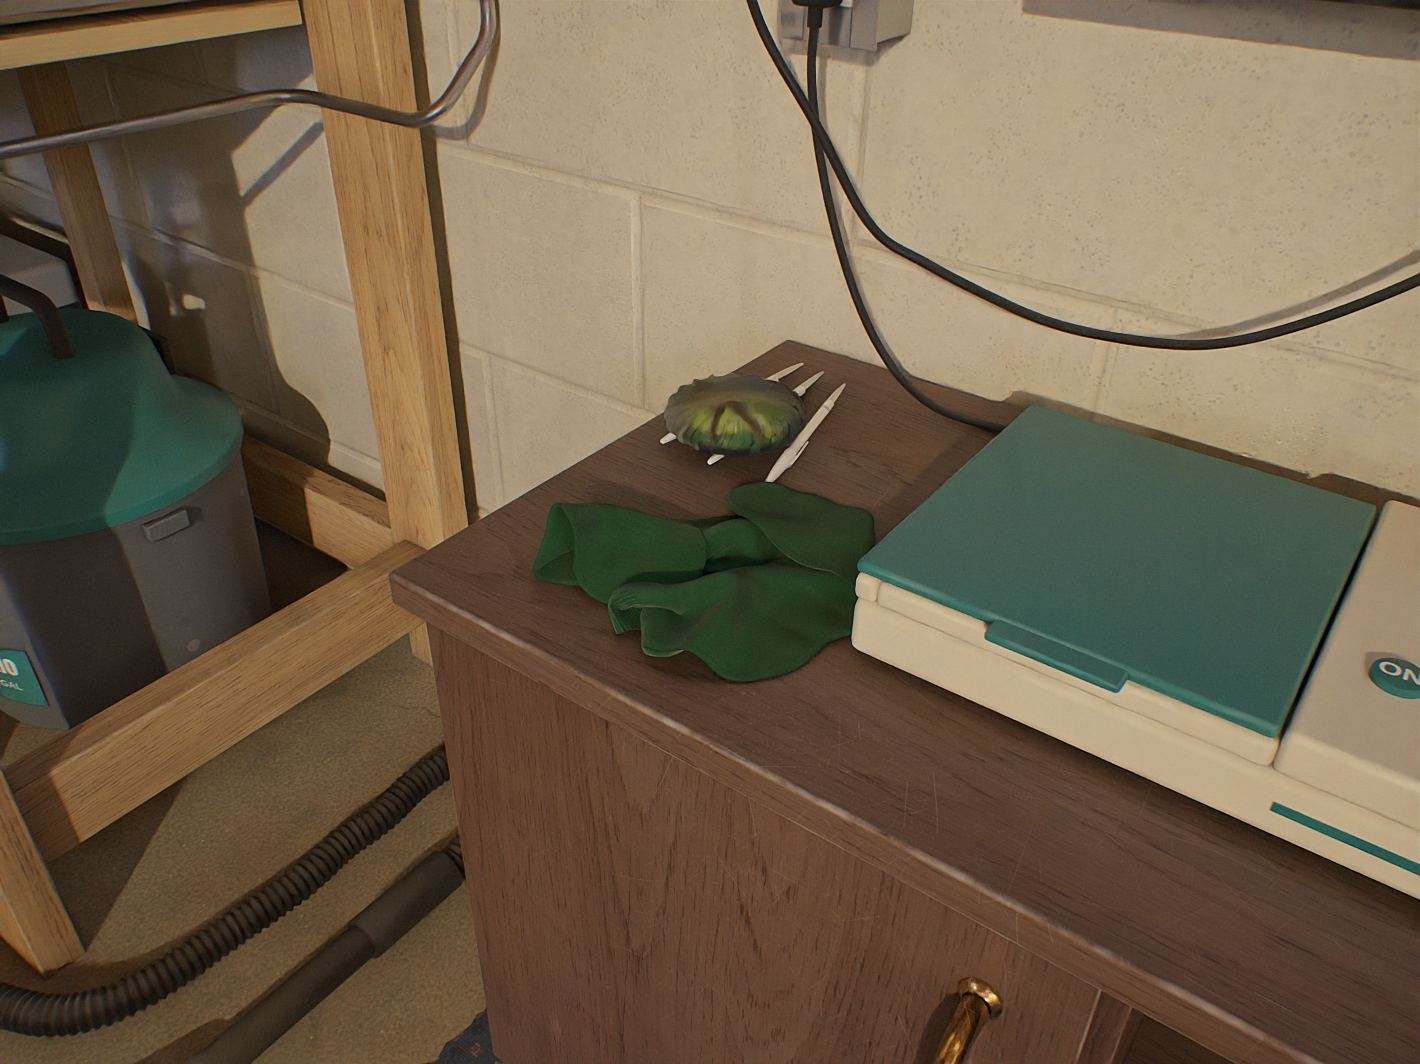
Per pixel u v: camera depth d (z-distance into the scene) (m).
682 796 0.554
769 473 0.690
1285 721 0.449
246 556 1.187
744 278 0.892
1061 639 0.476
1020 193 0.729
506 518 0.653
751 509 0.642
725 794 0.532
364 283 1.078
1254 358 0.689
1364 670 0.462
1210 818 0.470
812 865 0.516
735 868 0.555
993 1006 0.478
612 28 0.861
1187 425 0.732
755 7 0.615
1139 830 0.464
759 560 0.614
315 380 1.338
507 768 0.648
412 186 1.005
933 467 0.712
